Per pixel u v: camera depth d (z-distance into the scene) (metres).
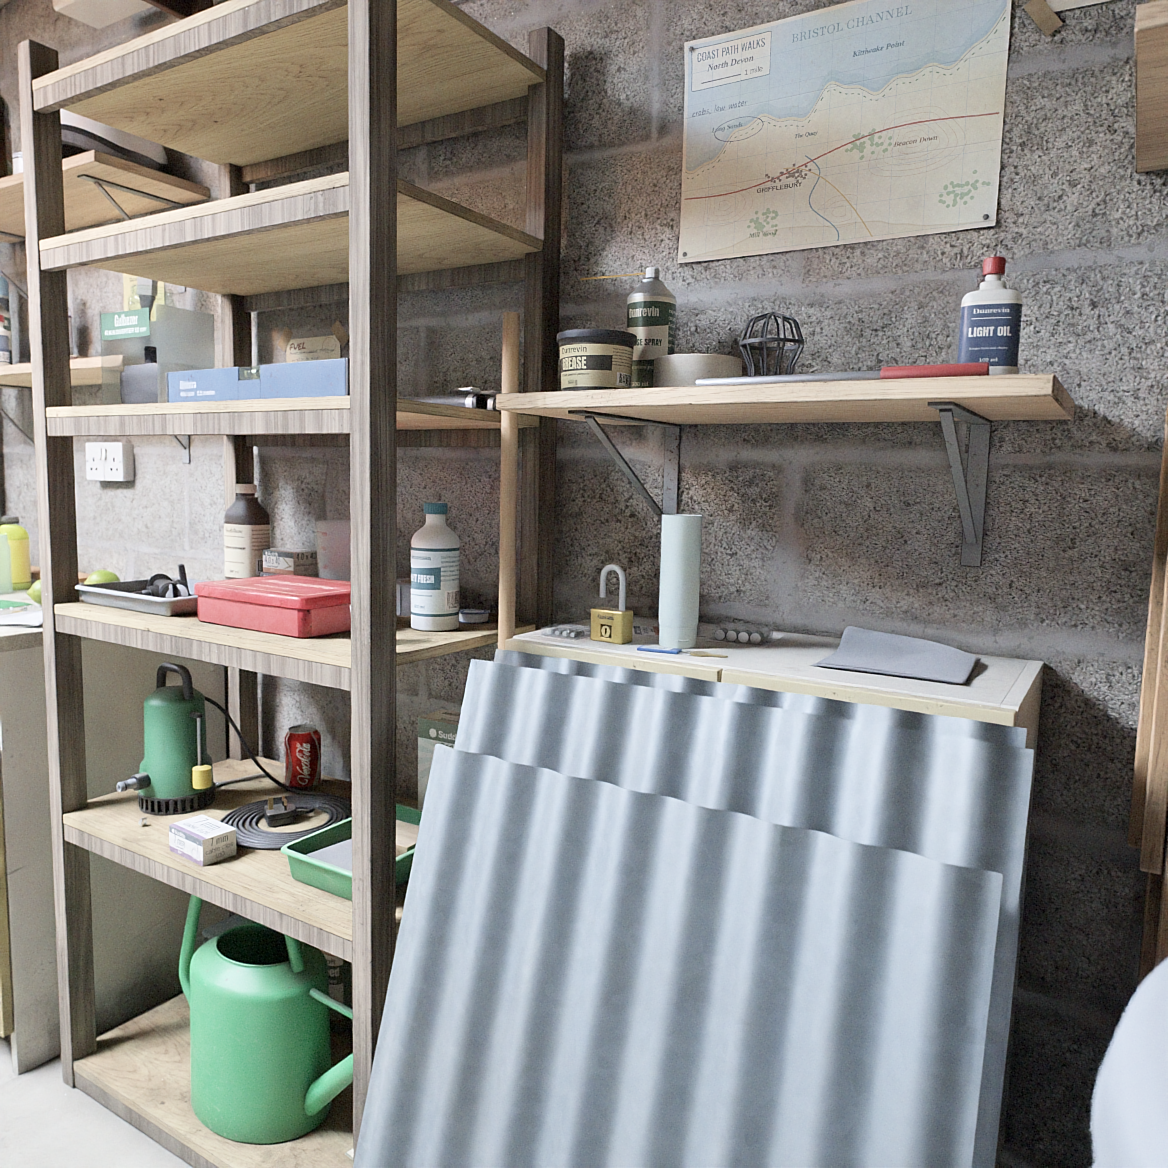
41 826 1.588
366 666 1.089
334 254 1.378
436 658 1.596
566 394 1.052
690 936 0.847
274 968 1.386
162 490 1.985
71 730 1.505
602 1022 0.873
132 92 1.372
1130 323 1.003
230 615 1.283
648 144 1.296
